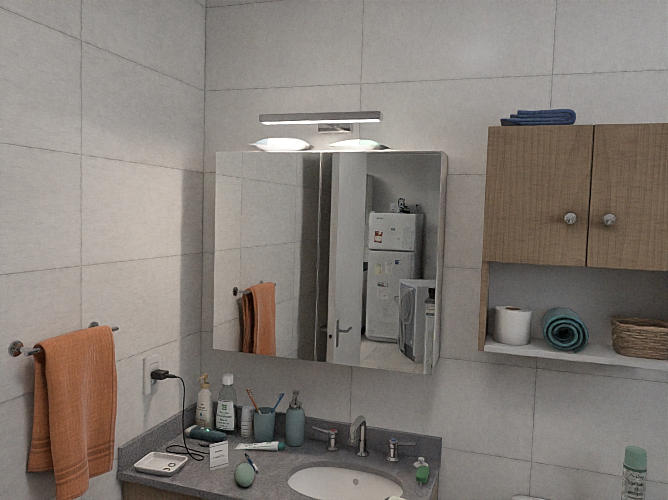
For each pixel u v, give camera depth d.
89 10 1.455
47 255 1.363
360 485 1.747
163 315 1.830
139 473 1.638
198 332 2.041
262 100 1.932
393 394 1.836
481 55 1.693
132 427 1.706
